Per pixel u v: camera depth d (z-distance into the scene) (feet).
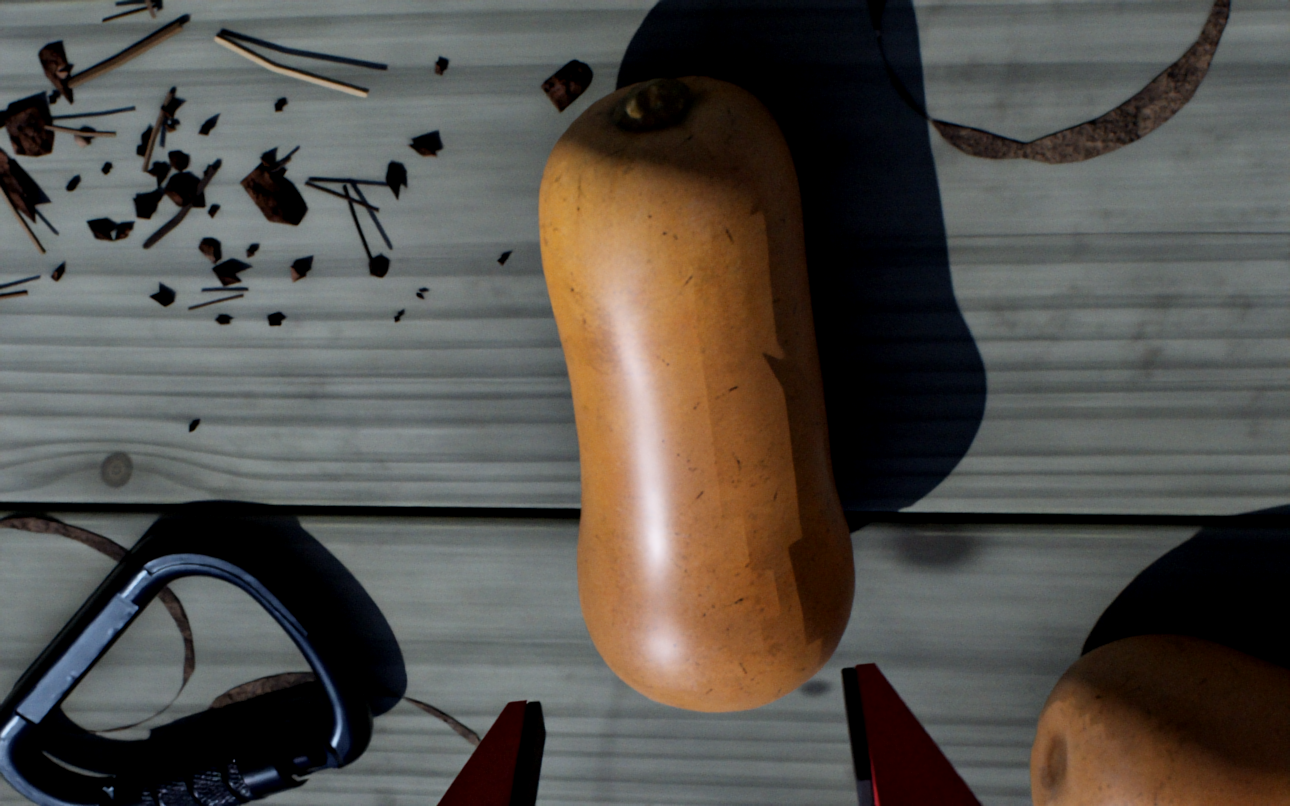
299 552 1.576
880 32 1.205
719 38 1.223
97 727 1.760
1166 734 1.368
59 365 1.484
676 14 1.217
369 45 1.264
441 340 1.413
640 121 1.166
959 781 0.776
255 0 1.255
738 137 1.157
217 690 1.702
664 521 1.284
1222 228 1.258
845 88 1.233
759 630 1.317
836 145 1.261
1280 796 1.371
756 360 1.218
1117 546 1.444
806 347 1.248
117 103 1.322
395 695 1.670
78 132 1.328
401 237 1.359
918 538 1.468
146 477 1.547
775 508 1.283
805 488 1.291
